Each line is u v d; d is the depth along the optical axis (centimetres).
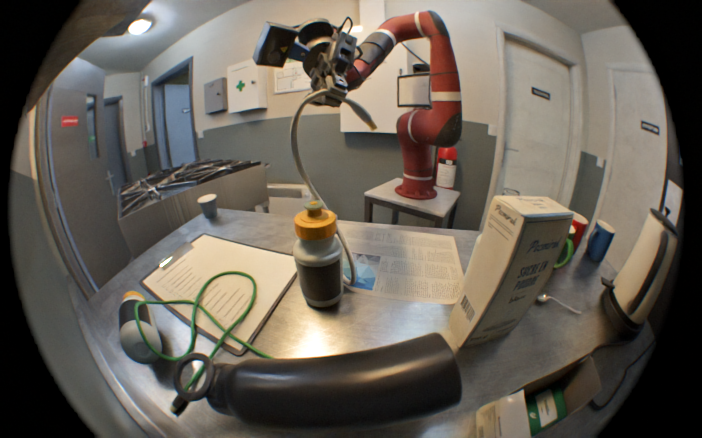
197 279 31.2
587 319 15.3
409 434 11.4
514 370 14.9
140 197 66.9
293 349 21.9
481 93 118.9
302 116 156.7
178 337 19.9
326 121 154.8
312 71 25.7
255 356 20.3
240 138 175.6
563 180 128.1
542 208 13.9
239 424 11.5
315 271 24.6
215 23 127.1
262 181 117.7
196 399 9.8
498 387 13.7
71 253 41.8
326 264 24.5
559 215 12.5
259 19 123.5
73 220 46.3
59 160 30.2
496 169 137.3
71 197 45.4
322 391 10.9
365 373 11.8
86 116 53.5
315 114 154.0
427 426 11.9
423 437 10.8
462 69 115.3
